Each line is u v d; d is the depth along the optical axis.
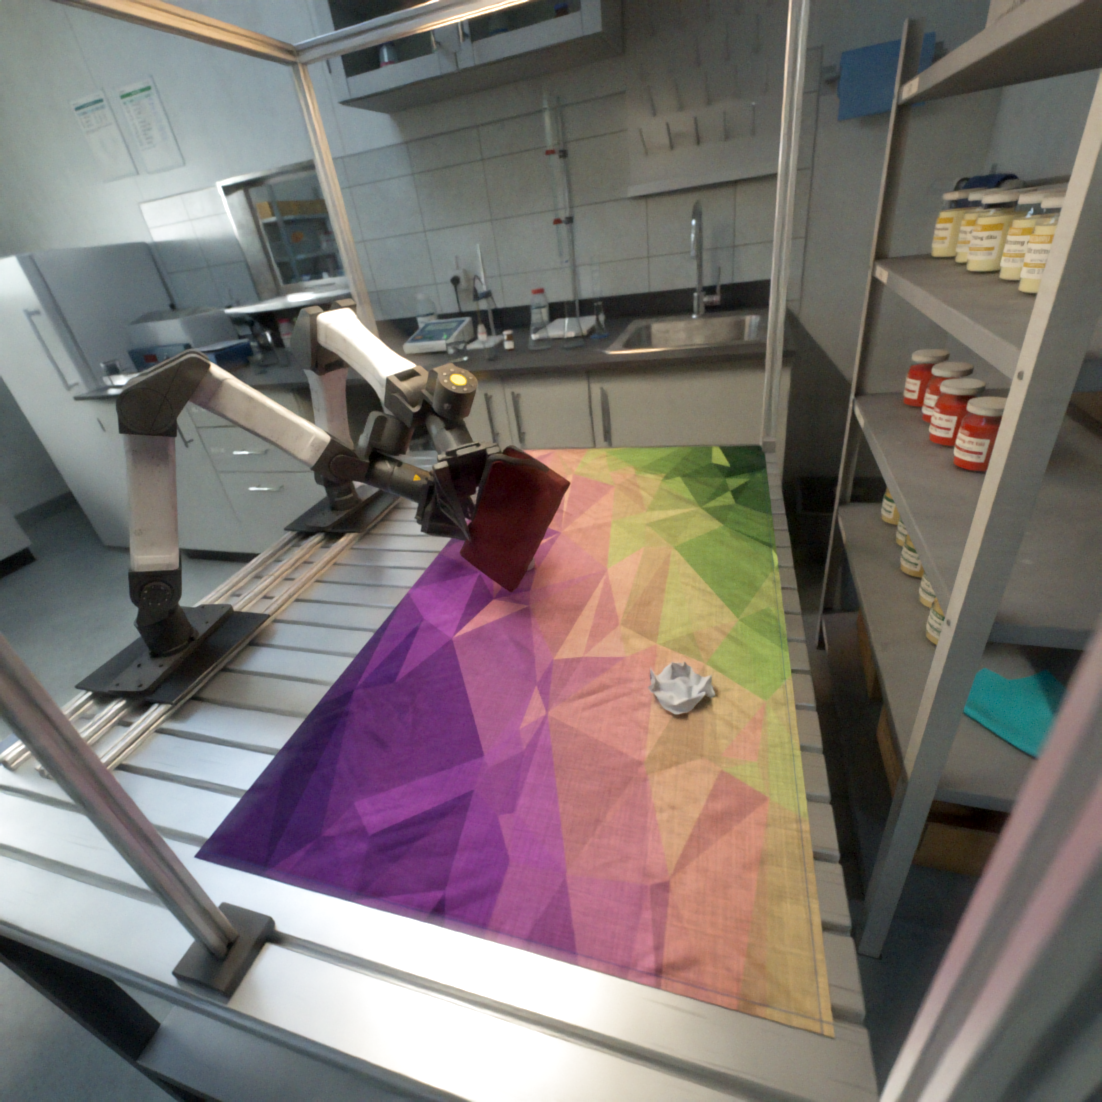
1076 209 0.452
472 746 0.655
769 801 0.546
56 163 2.673
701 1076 0.393
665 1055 0.396
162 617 0.803
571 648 0.779
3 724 1.964
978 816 1.094
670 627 0.789
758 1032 0.400
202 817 0.623
